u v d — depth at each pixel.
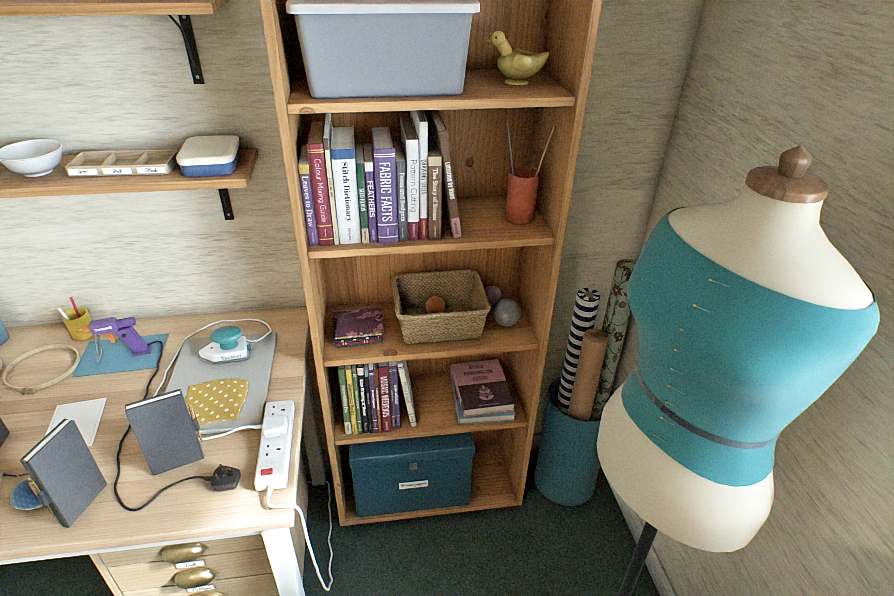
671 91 1.423
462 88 1.107
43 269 1.457
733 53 1.219
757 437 0.865
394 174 1.175
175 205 1.409
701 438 0.904
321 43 1.012
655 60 1.372
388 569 1.749
